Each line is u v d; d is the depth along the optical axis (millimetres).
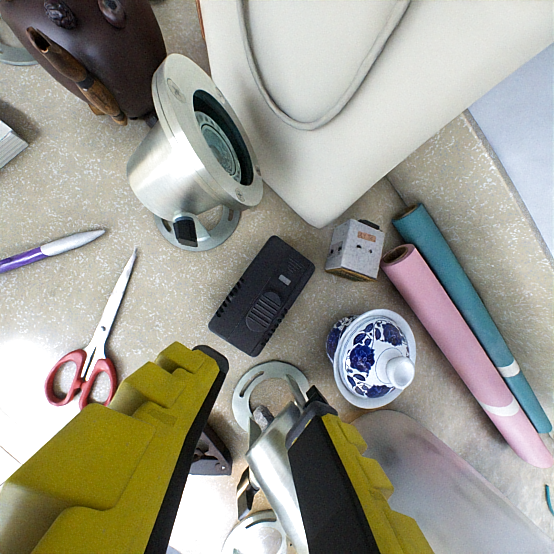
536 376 249
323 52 70
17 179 150
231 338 156
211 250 187
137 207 173
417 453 143
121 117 140
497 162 147
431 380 241
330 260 201
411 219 203
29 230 151
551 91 108
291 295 168
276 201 203
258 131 141
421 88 60
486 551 87
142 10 105
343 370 142
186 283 180
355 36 60
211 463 164
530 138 128
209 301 184
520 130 130
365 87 71
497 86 124
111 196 168
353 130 90
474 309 215
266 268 164
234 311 157
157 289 174
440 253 205
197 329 180
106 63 106
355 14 56
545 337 204
